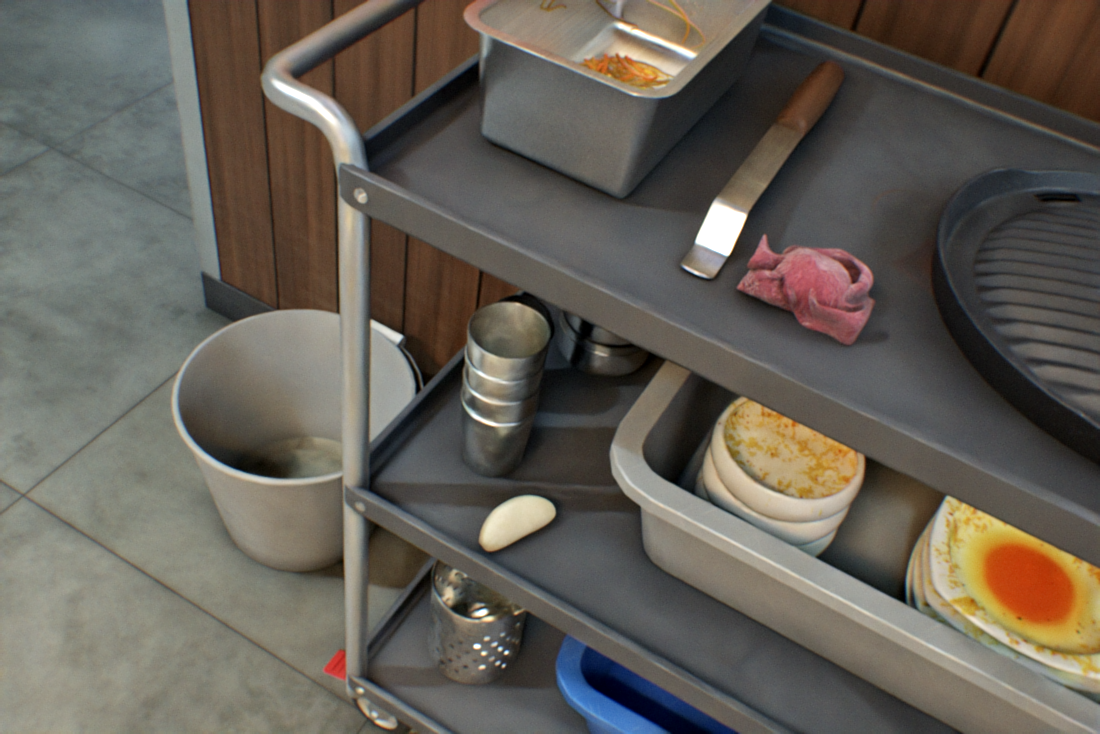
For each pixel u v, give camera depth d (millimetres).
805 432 993
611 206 754
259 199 1572
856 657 887
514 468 1015
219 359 1437
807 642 912
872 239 768
